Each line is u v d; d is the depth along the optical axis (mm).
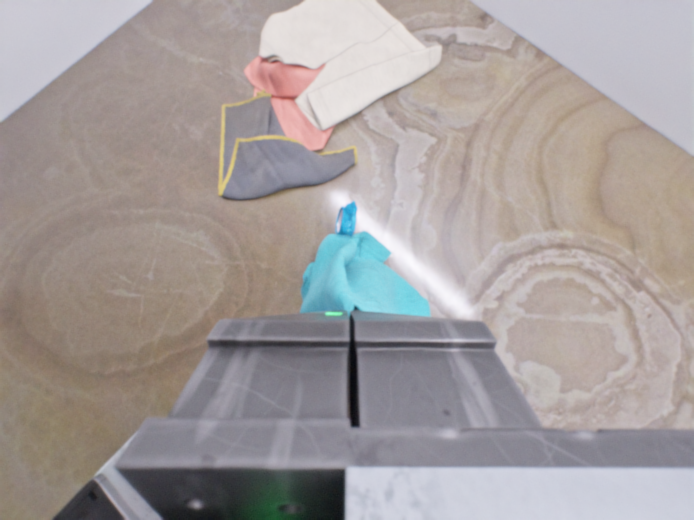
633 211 380
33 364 353
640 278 364
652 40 337
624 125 403
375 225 381
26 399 346
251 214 385
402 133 404
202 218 385
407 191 389
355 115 410
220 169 396
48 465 332
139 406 343
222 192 377
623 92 394
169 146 405
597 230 376
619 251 371
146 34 439
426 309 352
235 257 375
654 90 370
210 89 421
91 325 361
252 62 426
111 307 364
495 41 431
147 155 402
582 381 343
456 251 373
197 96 419
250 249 376
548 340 352
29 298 368
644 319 355
